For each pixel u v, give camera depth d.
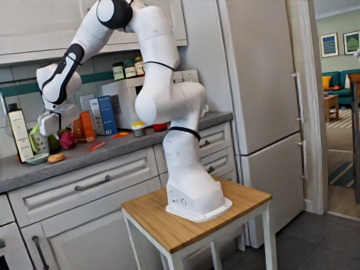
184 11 1.544
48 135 1.053
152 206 0.878
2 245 0.766
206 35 1.458
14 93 1.289
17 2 1.016
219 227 0.705
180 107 0.761
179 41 1.550
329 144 3.435
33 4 1.054
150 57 0.749
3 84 1.254
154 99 0.707
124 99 1.334
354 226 1.650
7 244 0.824
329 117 4.630
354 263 1.338
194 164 0.806
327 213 1.873
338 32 5.965
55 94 0.906
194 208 0.757
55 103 0.937
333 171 2.576
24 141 1.014
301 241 1.624
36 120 1.366
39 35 1.079
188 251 0.657
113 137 1.258
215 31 1.398
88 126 1.255
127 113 1.347
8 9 0.998
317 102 1.708
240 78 1.387
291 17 1.688
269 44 1.534
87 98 1.528
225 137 1.453
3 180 0.805
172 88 0.744
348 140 3.447
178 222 0.747
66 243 0.954
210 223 0.714
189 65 1.639
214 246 1.165
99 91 1.580
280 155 1.663
